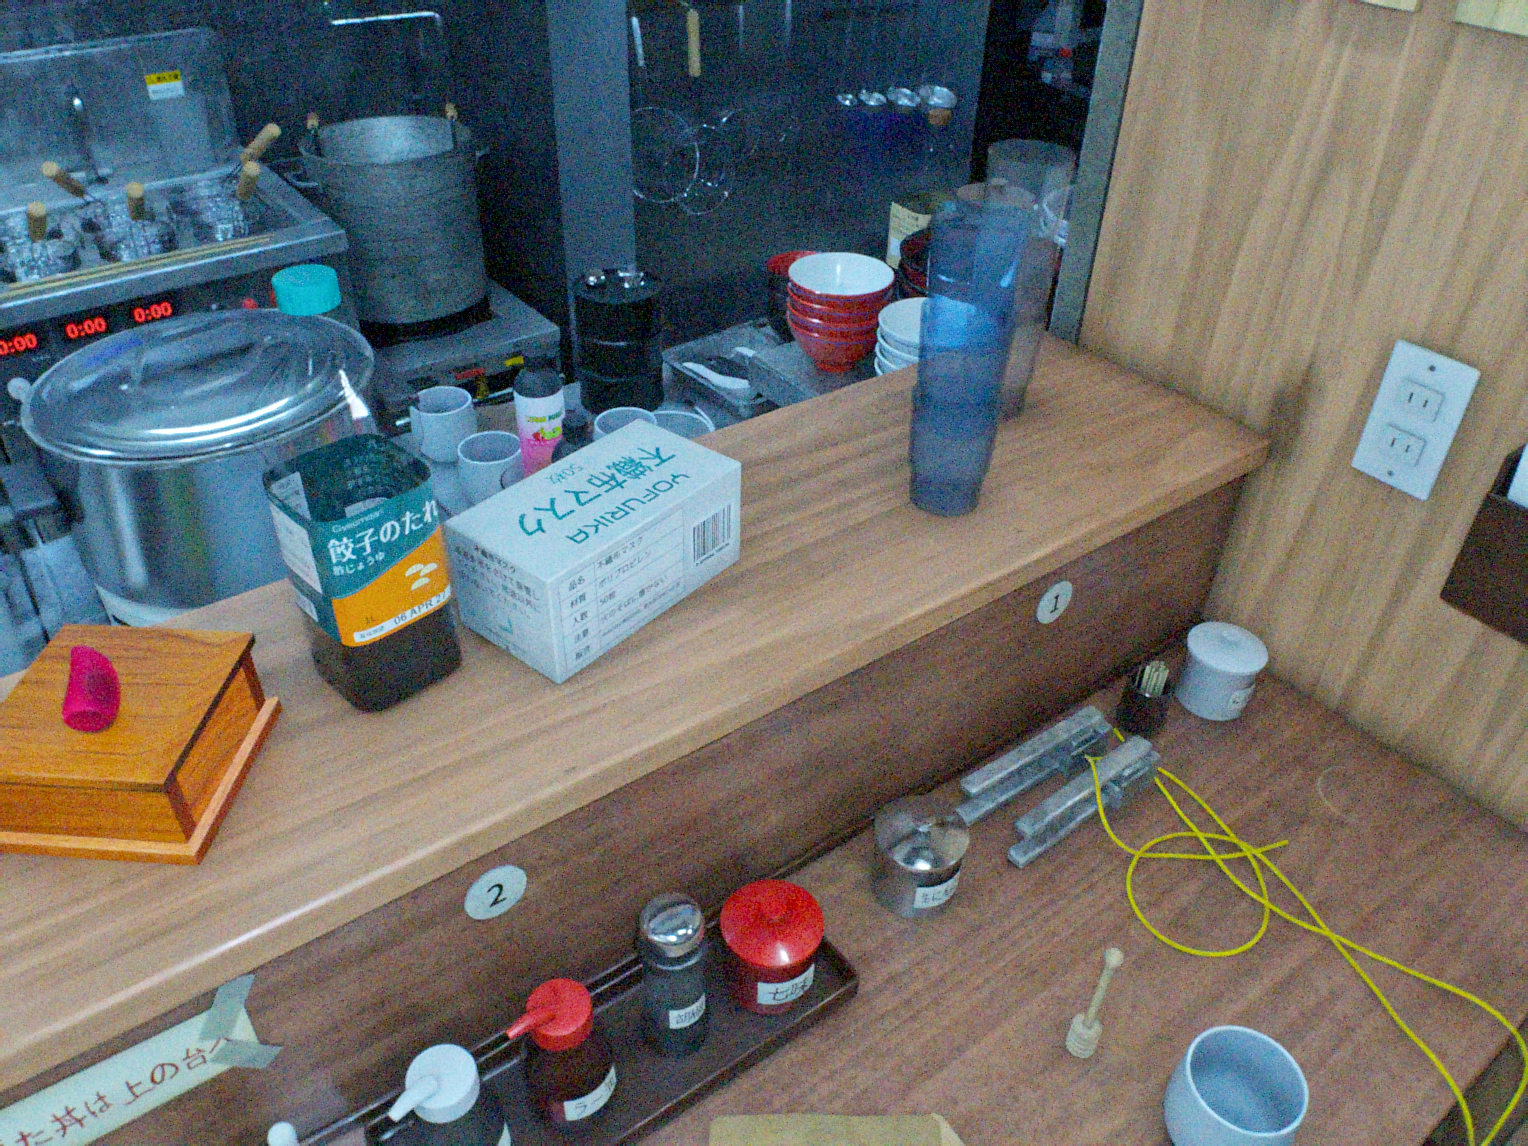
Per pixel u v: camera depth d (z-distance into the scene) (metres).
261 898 0.603
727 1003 0.812
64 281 1.871
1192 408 1.074
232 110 2.468
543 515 0.750
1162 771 1.008
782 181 2.789
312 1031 0.671
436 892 0.676
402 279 2.473
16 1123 0.566
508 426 1.441
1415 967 0.850
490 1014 0.770
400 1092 0.744
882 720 0.888
